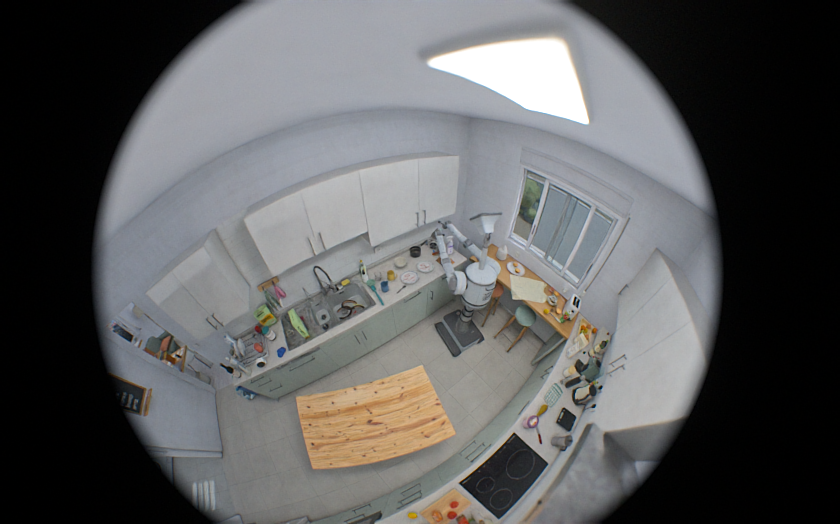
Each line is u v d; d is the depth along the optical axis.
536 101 0.313
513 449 0.770
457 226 2.901
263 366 1.309
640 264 0.738
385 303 1.907
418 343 2.496
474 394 1.893
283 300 1.737
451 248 2.340
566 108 0.254
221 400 1.418
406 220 1.763
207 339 1.168
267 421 1.444
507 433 0.892
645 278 0.622
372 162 1.394
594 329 1.310
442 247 2.092
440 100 0.783
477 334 2.278
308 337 1.609
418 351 2.408
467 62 0.185
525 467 0.621
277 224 1.042
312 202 1.130
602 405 0.446
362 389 1.382
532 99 0.309
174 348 1.499
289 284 1.696
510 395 1.787
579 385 0.987
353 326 1.734
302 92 0.319
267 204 0.943
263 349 1.447
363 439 1.037
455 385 2.017
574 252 1.472
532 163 1.446
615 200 0.812
